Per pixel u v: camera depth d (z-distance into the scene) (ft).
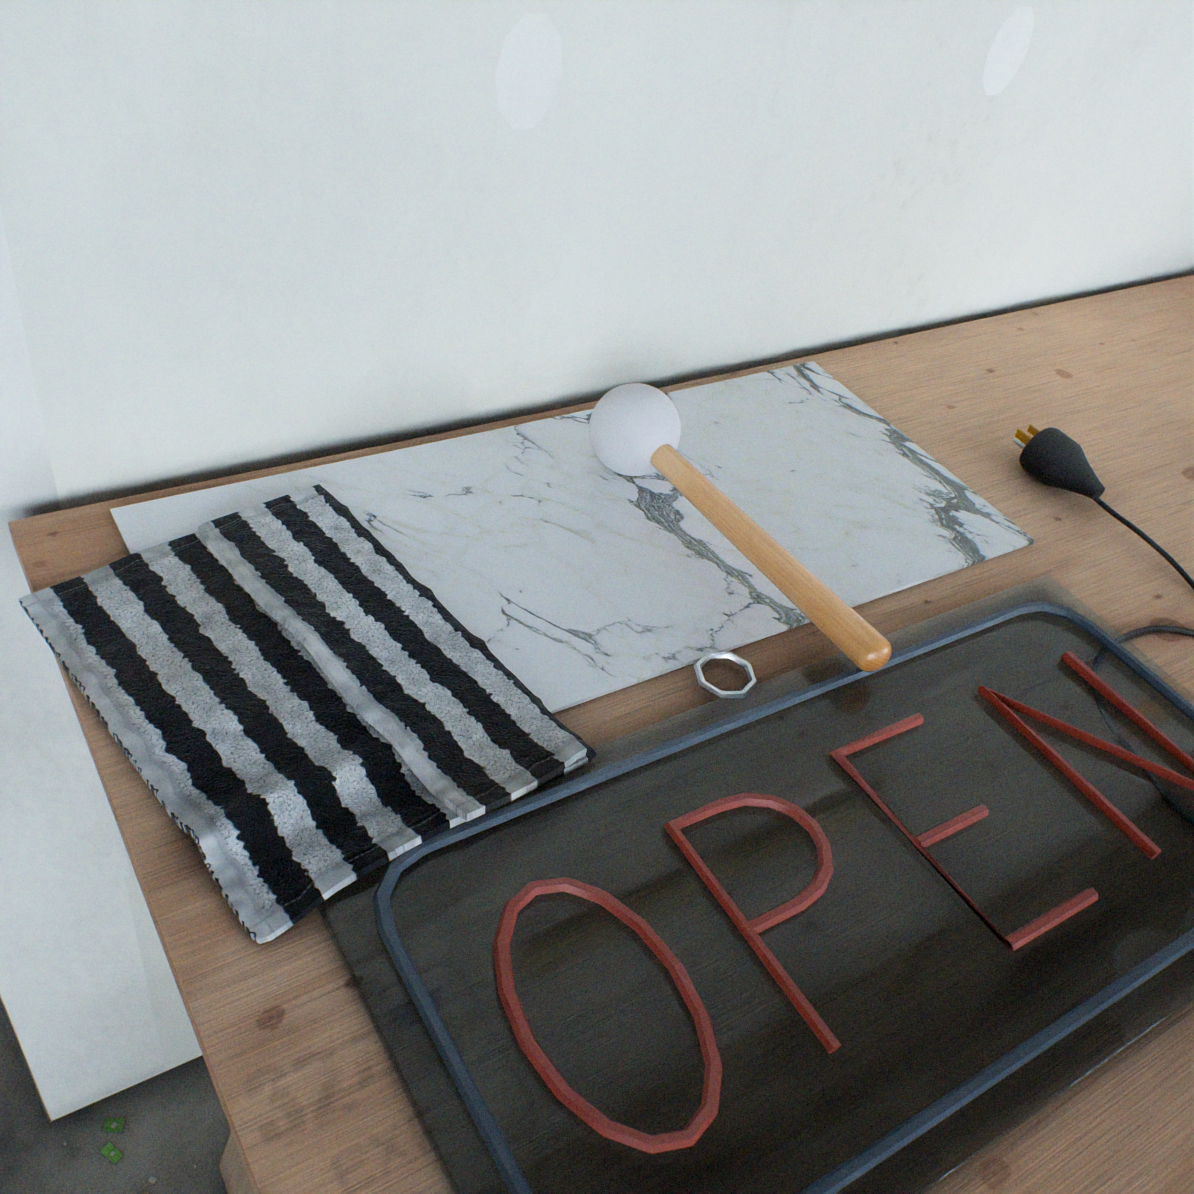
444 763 1.768
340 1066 1.447
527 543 2.244
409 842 1.641
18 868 2.778
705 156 2.470
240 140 1.921
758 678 2.078
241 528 2.107
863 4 2.428
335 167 2.041
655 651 2.074
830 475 2.584
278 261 2.101
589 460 2.485
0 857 2.721
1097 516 2.643
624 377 2.780
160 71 1.785
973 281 3.288
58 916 2.974
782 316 2.945
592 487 2.414
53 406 2.054
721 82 2.366
